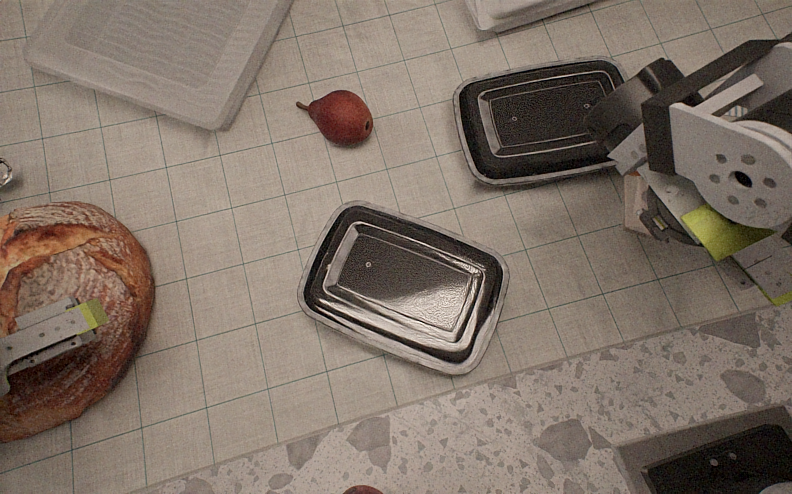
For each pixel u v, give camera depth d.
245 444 0.561
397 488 0.550
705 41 0.714
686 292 0.612
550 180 0.654
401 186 0.651
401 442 0.563
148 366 0.585
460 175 0.656
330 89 0.693
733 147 0.261
